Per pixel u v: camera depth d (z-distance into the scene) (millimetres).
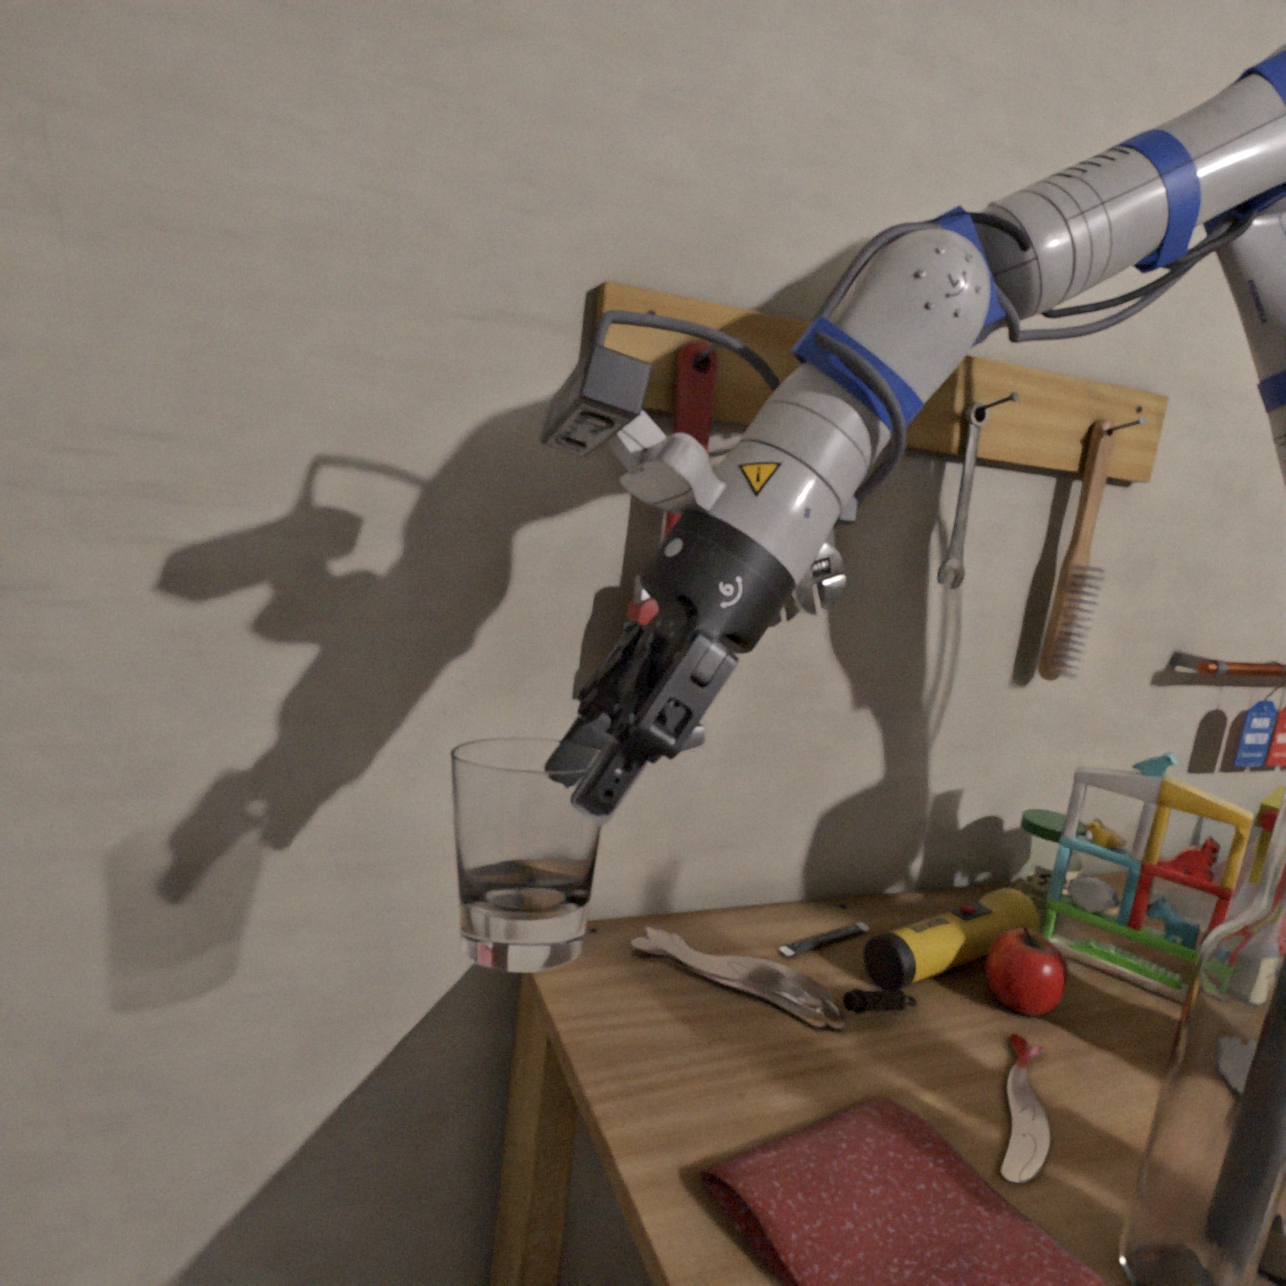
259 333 607
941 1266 479
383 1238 815
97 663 618
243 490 626
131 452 595
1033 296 498
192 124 566
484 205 640
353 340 629
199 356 597
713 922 832
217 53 562
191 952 689
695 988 722
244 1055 724
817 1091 616
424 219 628
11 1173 678
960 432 817
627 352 685
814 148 721
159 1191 725
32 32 526
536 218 655
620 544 740
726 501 455
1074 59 791
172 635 631
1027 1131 597
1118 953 820
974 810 964
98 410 583
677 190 689
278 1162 758
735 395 726
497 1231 840
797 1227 483
